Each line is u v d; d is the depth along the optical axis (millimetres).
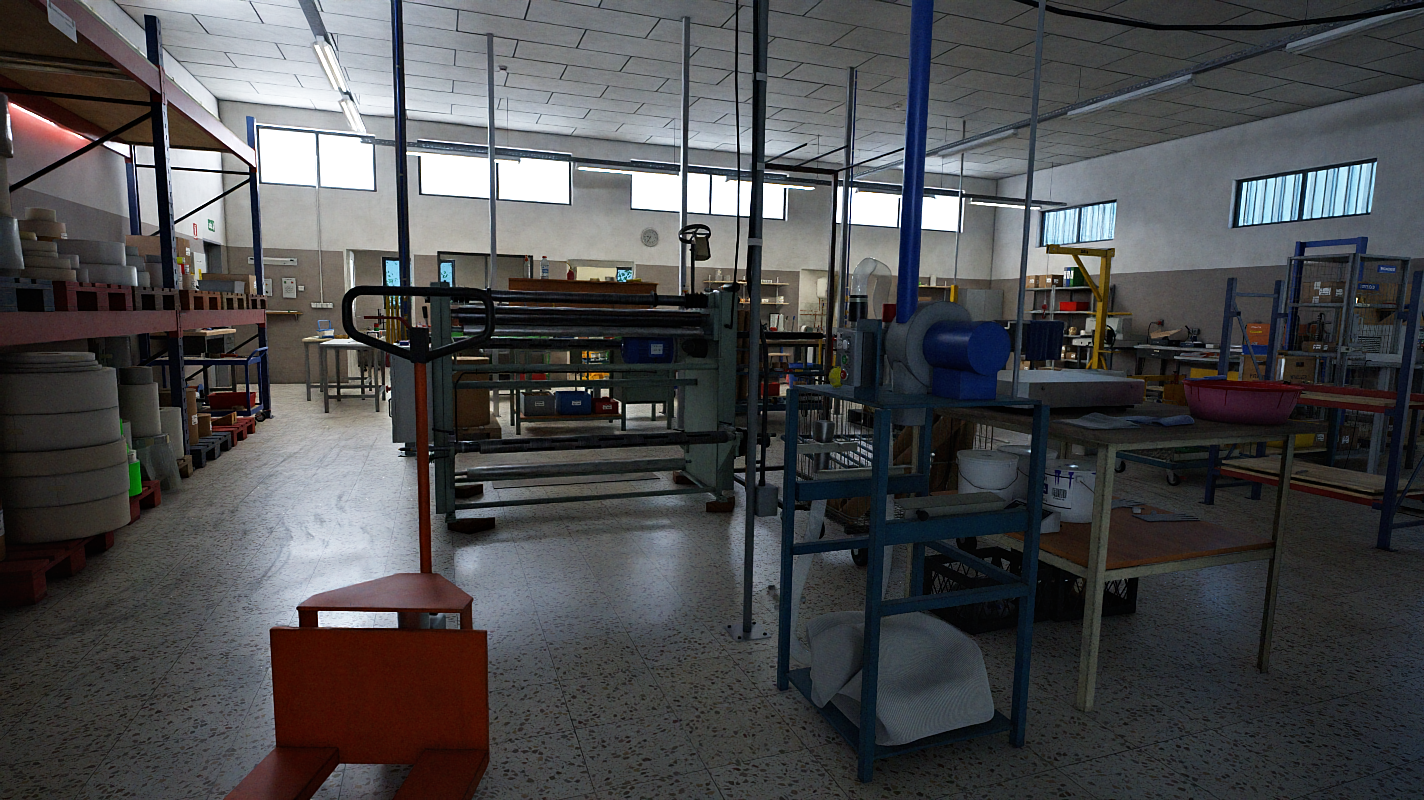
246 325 11038
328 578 3296
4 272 3216
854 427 8088
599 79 9288
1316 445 6320
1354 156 9420
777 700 2334
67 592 3077
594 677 2456
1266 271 10453
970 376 1953
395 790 1862
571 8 7122
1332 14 6897
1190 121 10654
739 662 2583
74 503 3289
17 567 2951
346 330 2073
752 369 2688
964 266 15388
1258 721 2270
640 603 3087
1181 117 10457
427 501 2139
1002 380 2566
